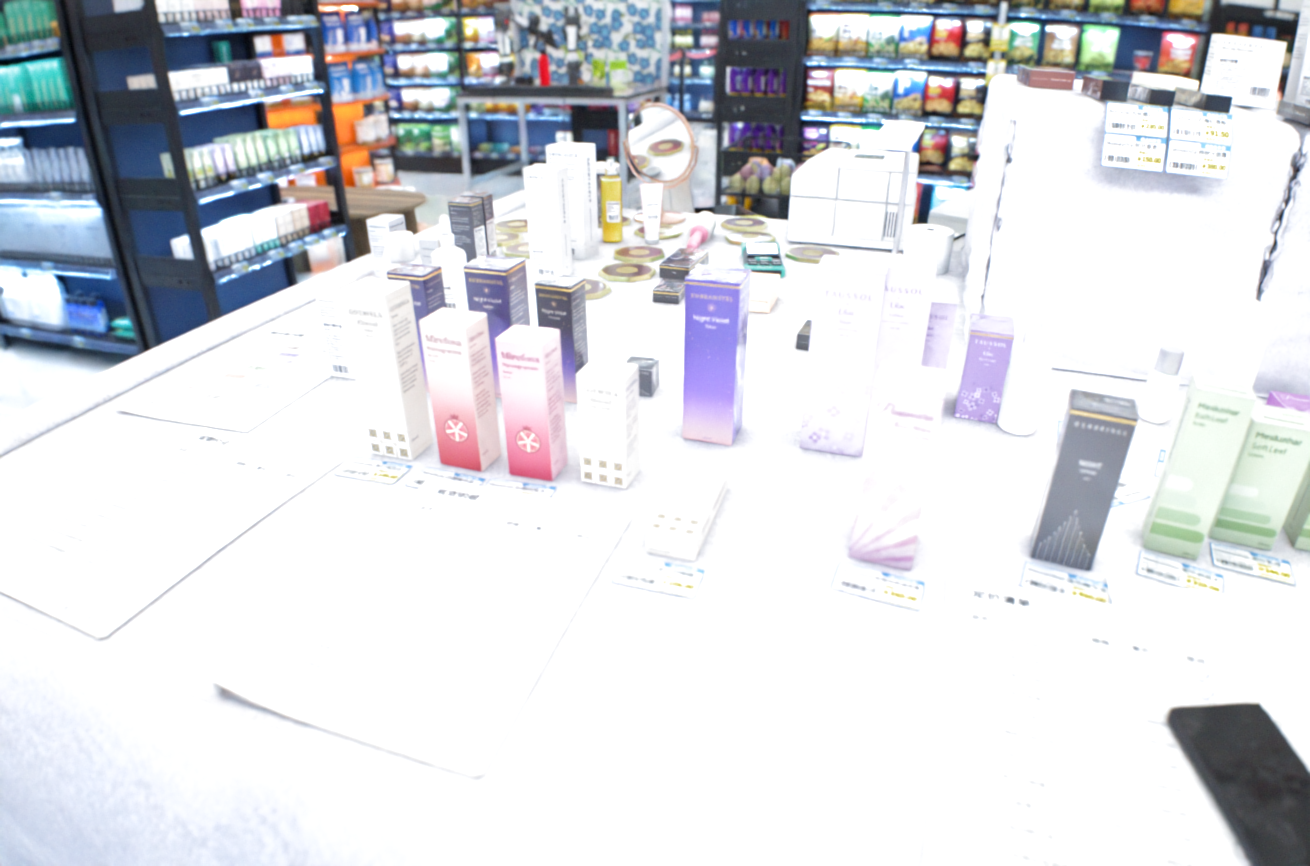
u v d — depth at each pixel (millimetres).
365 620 589
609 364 736
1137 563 645
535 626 583
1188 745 459
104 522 704
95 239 2730
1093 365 998
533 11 5459
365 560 655
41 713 515
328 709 510
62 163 2634
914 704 516
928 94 3983
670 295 1244
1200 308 921
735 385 801
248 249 2762
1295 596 597
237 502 736
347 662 550
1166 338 954
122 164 2588
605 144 6710
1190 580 619
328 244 4634
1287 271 868
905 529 627
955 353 1061
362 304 738
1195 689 509
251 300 3278
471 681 535
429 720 504
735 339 775
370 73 5158
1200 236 887
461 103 4967
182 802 472
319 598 611
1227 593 605
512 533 688
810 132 4268
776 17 4022
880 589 620
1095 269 946
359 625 584
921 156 4353
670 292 1242
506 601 608
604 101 4694
